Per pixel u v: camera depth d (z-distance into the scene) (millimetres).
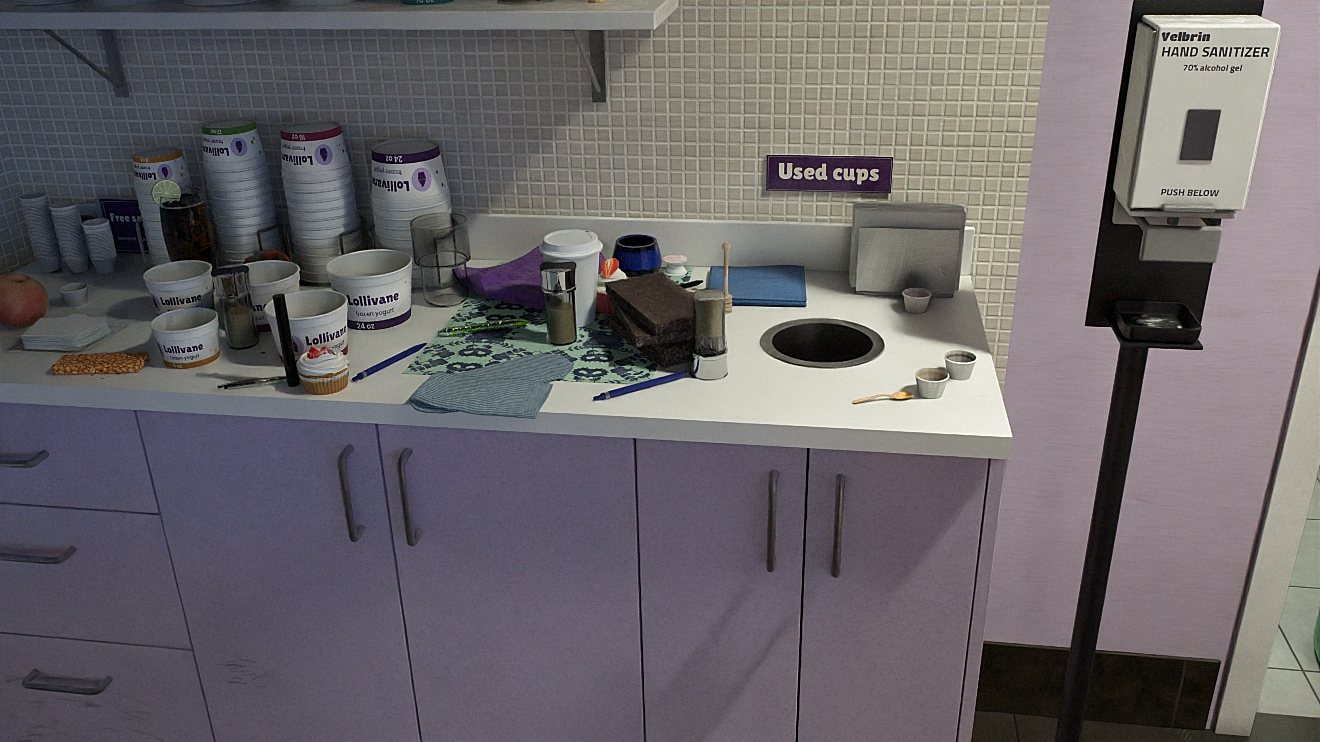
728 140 1828
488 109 1869
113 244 1925
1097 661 2123
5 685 1834
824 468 1429
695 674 1600
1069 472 1978
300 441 1539
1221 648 2078
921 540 1451
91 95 1971
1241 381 1861
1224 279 1796
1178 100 1328
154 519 1638
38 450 1618
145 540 1657
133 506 1634
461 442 1499
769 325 1670
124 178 2029
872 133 1787
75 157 2027
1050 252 1821
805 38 1742
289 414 1493
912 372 1512
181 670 1757
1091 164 1754
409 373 1542
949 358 1505
